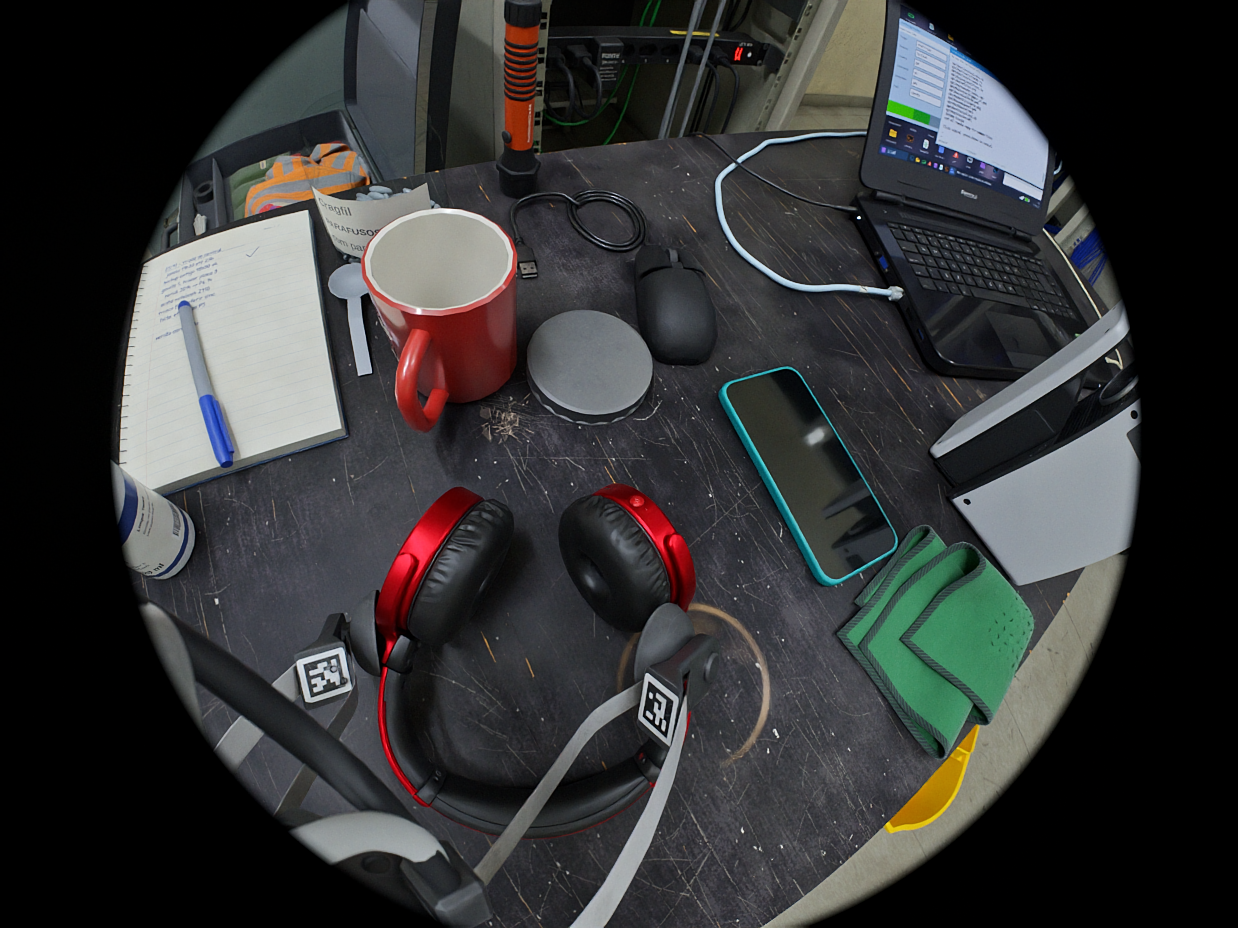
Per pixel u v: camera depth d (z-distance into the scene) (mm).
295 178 653
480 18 526
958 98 435
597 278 365
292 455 254
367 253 216
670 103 666
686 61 695
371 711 207
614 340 320
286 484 246
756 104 851
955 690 247
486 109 628
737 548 284
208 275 284
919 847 832
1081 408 261
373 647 182
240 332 270
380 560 240
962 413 383
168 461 225
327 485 251
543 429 295
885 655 264
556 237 377
